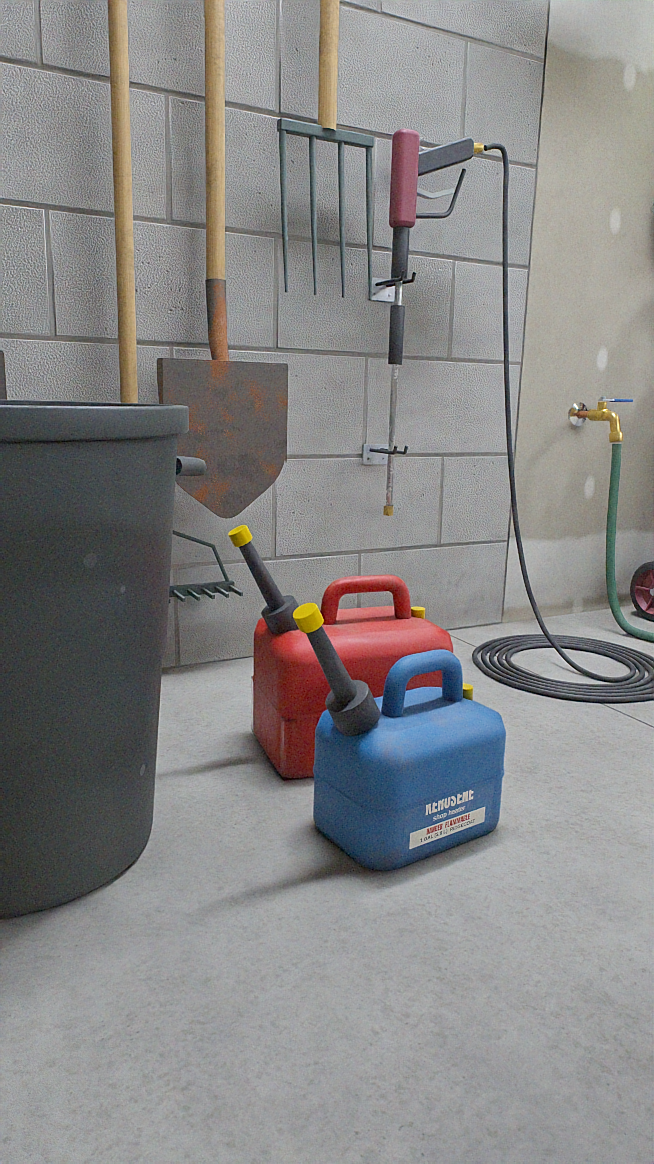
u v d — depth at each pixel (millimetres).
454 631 1848
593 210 1792
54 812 788
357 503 1667
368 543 1701
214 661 1593
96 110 1287
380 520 1702
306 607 850
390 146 1535
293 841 958
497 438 1802
